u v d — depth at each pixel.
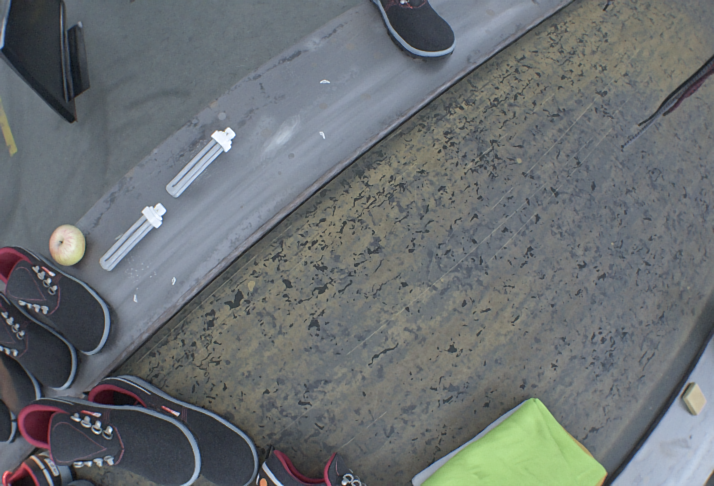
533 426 0.651
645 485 0.653
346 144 0.804
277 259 0.755
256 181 0.787
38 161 1.611
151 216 0.735
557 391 0.706
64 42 1.644
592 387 0.706
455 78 0.829
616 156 0.812
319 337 0.726
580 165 0.804
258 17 1.769
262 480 0.605
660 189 0.799
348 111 0.821
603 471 0.643
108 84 1.696
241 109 0.821
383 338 0.727
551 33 0.885
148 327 0.725
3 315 0.599
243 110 0.821
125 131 1.636
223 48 1.728
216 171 0.791
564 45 0.878
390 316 0.735
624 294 0.746
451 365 0.717
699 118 0.852
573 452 0.641
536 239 0.768
